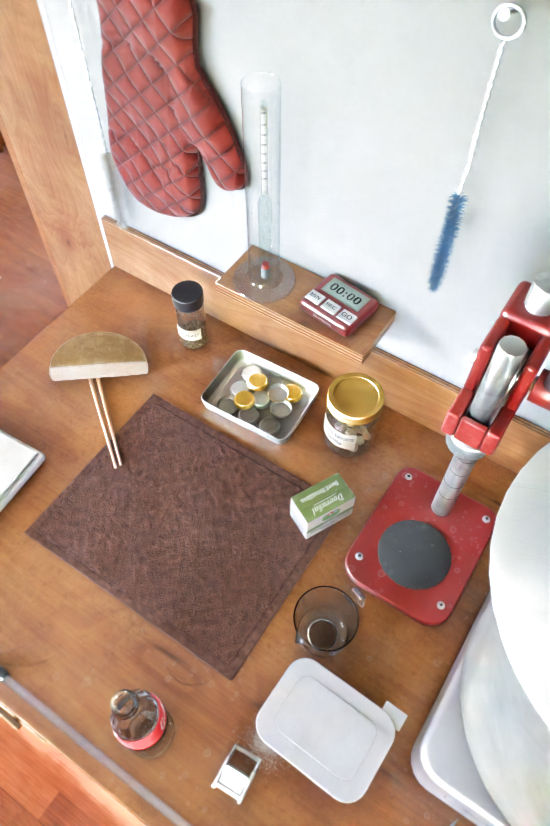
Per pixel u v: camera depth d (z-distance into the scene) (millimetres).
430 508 852
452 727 651
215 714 730
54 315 2194
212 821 675
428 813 678
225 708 733
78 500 869
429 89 587
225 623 780
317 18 599
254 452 908
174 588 803
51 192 1362
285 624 784
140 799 686
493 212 639
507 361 481
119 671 755
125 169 877
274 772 699
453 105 585
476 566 821
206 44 691
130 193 957
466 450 570
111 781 695
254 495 872
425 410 907
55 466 902
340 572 818
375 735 649
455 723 653
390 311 814
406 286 776
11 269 2313
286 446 918
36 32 1041
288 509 860
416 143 633
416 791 689
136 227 1012
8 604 798
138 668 757
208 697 740
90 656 765
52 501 873
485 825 630
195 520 852
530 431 816
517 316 530
